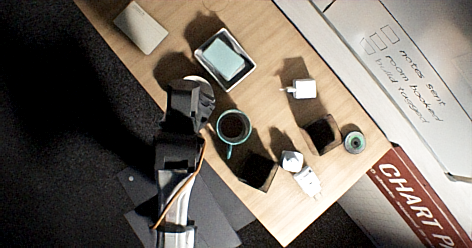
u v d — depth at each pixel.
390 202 1.450
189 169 0.700
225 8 1.111
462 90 0.658
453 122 0.760
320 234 1.919
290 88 1.085
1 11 1.758
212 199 1.157
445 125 0.797
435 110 0.791
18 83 1.763
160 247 0.689
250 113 1.111
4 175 1.741
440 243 1.344
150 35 1.074
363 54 0.892
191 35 1.097
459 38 0.569
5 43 1.758
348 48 0.922
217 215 1.158
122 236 1.806
